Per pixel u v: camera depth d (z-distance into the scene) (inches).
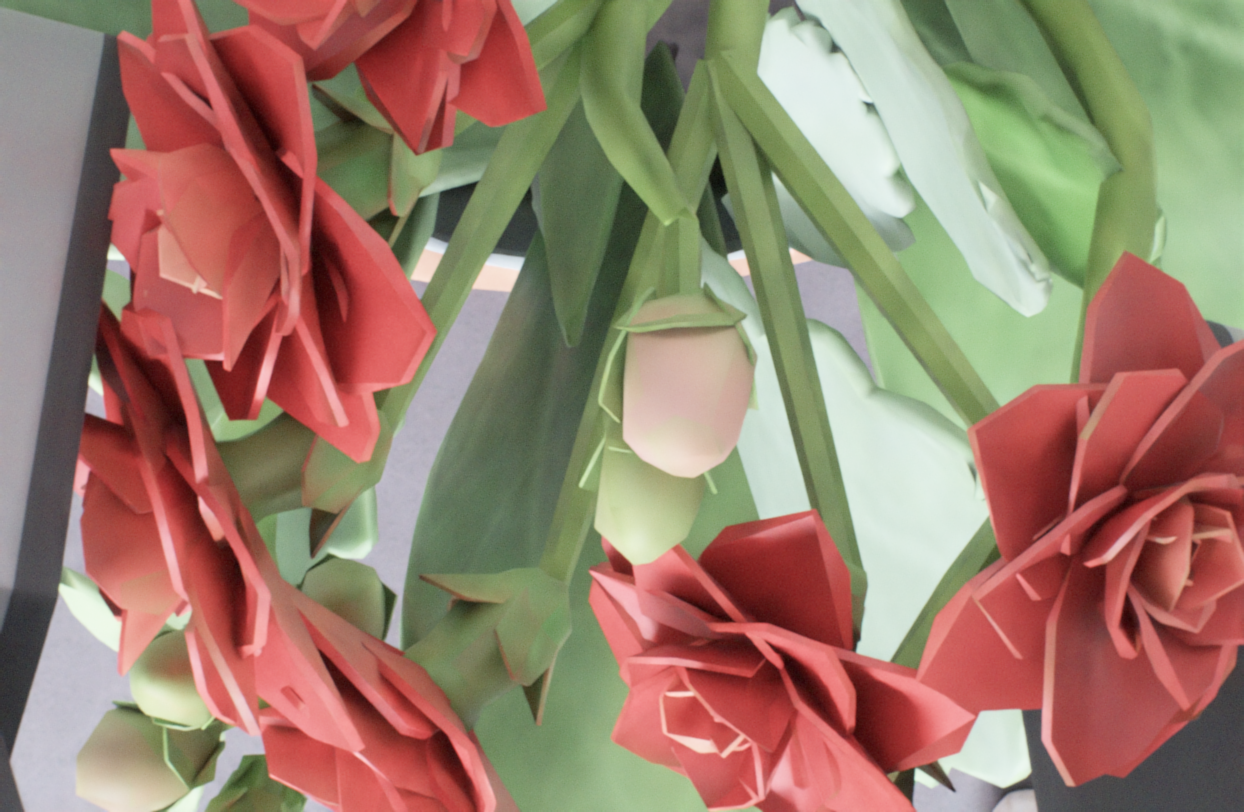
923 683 5.05
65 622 15.50
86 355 4.83
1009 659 5.11
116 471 5.25
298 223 4.87
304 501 5.28
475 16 4.53
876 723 5.29
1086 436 4.86
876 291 5.53
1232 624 5.07
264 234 4.94
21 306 4.86
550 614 5.78
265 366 5.01
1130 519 4.91
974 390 5.39
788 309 5.65
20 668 4.51
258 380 5.05
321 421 5.00
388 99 4.84
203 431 5.02
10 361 4.76
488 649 5.75
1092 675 5.11
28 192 5.07
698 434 4.72
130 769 6.25
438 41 4.68
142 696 6.01
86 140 5.22
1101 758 5.11
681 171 5.85
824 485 5.52
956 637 5.02
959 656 5.07
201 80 4.87
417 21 4.82
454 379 15.11
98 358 5.43
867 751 5.33
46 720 15.71
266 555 5.31
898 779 5.54
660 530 4.89
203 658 5.36
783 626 5.27
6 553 4.46
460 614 5.81
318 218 4.90
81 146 5.20
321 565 6.03
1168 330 5.08
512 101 4.66
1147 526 4.92
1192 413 4.99
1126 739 5.13
